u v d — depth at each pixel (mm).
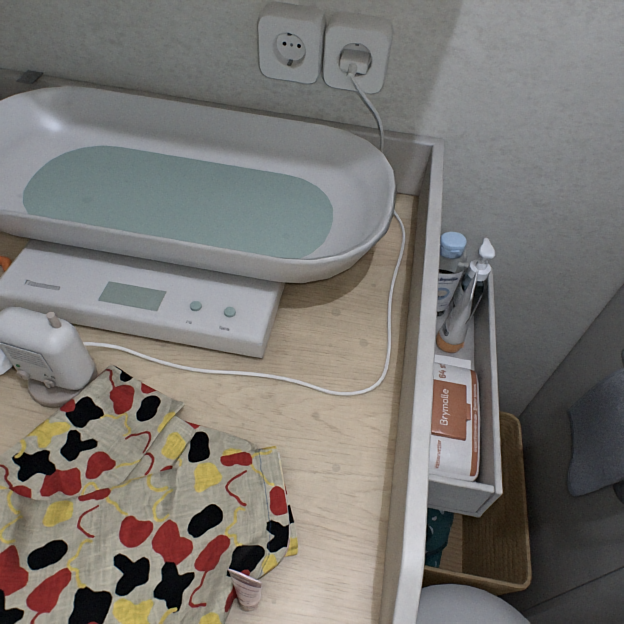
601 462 713
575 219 809
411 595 378
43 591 413
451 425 654
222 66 714
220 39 685
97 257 622
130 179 701
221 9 655
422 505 409
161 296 591
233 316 582
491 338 709
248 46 686
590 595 835
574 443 799
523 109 688
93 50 728
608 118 678
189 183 705
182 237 640
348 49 645
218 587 417
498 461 597
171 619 420
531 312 990
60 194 673
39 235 594
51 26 711
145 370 576
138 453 504
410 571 381
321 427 548
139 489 475
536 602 1002
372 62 639
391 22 633
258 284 614
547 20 603
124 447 513
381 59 634
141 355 582
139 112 734
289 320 634
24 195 667
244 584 381
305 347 611
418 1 610
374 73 649
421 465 430
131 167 718
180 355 591
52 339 473
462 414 665
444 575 979
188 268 622
